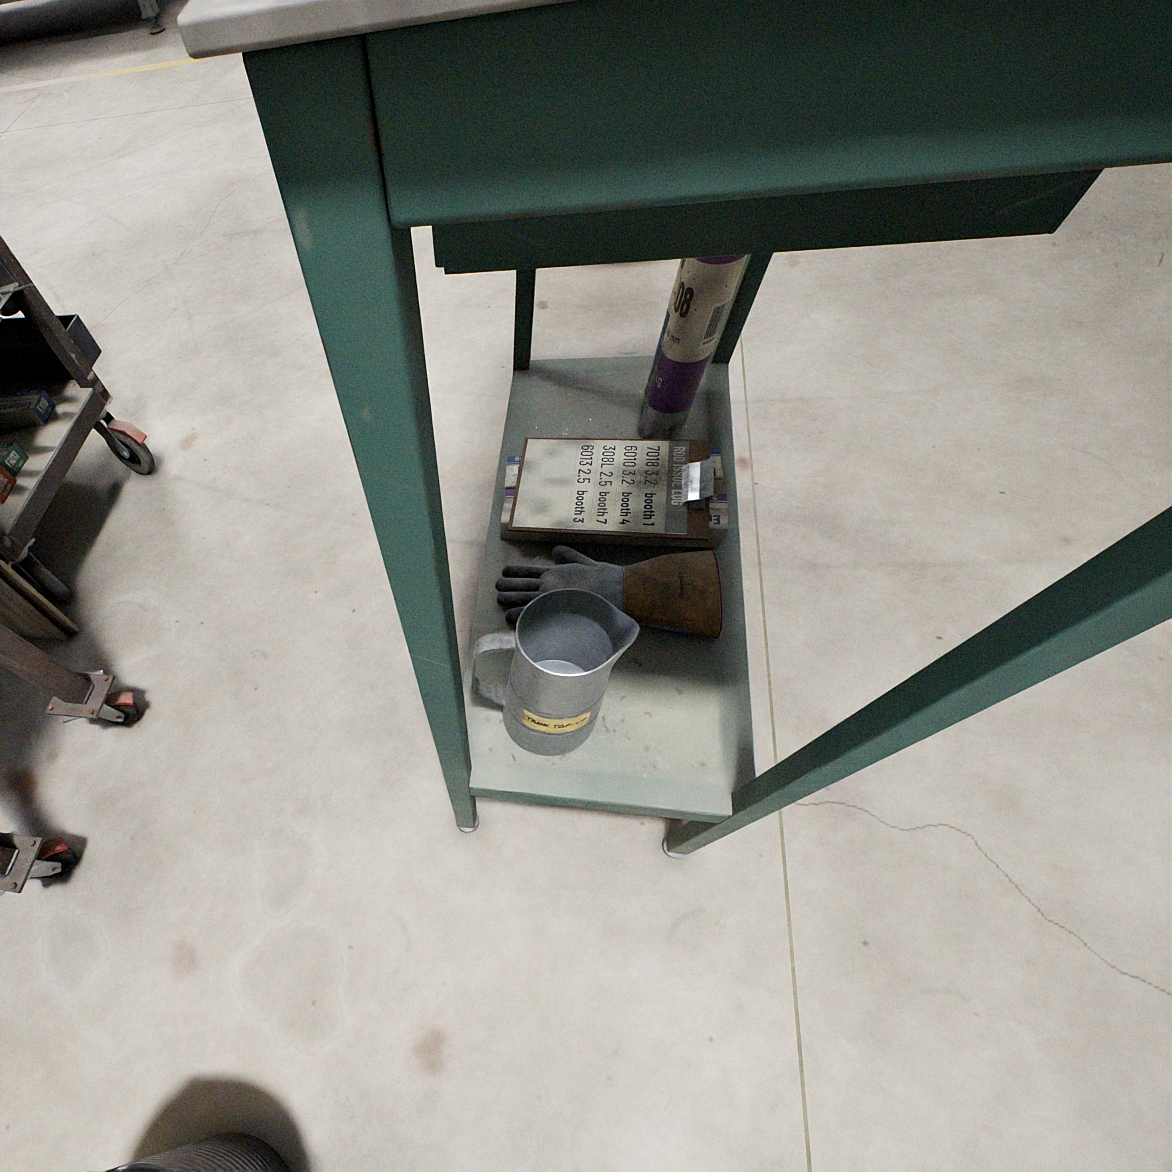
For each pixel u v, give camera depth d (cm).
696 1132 67.2
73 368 109.3
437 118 12.2
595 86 11.4
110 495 130.5
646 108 11.6
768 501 103.8
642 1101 69.1
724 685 64.1
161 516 125.1
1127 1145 61.5
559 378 89.4
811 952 73.2
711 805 58.8
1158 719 79.0
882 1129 64.9
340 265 15.2
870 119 11.3
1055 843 74.4
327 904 84.5
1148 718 79.2
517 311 83.3
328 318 16.5
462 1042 74.5
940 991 69.5
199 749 98.8
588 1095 70.2
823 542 98.5
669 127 11.8
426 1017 76.3
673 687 64.9
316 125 12.6
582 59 11.1
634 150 12.2
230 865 89.1
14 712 107.9
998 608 89.0
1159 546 21.0
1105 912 70.5
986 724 82.0
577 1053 72.2
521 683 52.5
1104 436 99.5
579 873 81.3
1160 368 103.9
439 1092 72.5
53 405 111.3
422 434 20.6
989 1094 64.9
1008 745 80.3
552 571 70.9
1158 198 122.7
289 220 14.4
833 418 109.8
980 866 74.6
